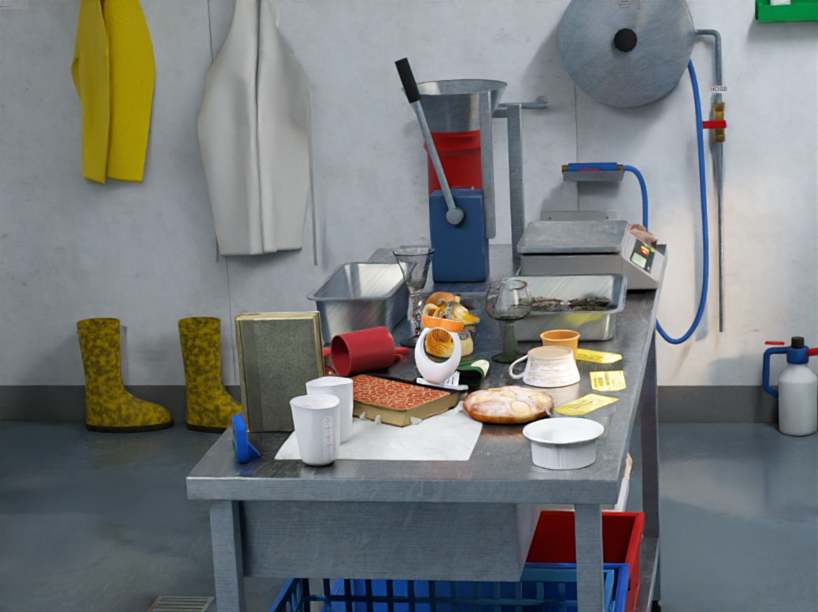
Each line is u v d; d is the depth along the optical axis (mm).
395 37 6307
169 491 6033
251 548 3382
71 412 6789
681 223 6289
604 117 6253
